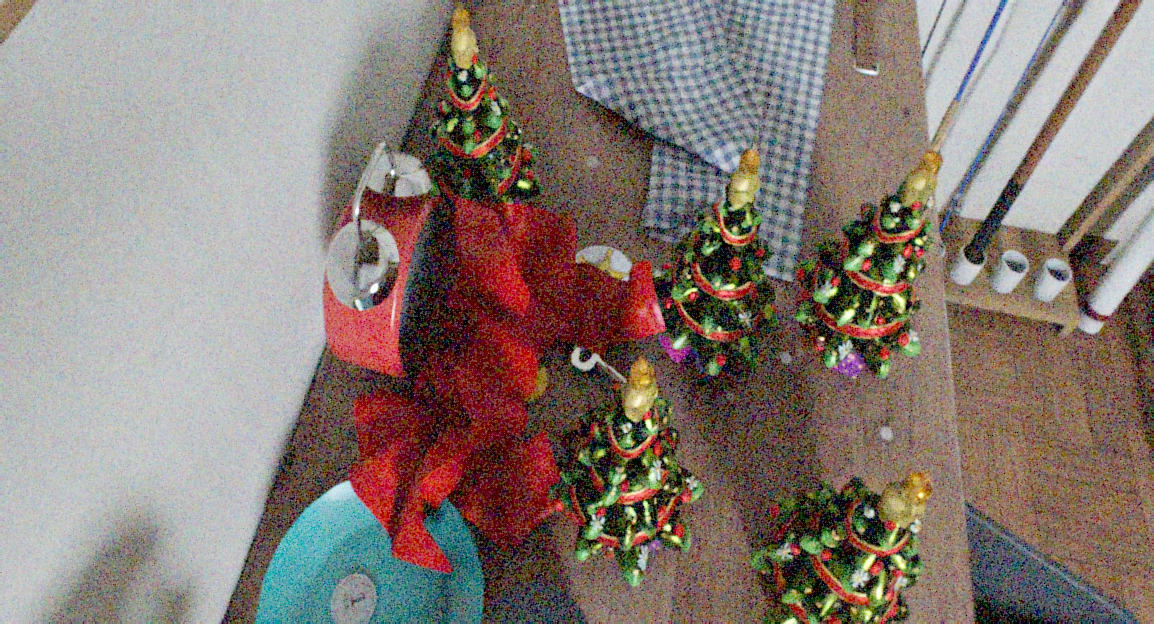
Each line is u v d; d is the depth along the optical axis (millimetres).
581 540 389
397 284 387
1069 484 1374
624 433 332
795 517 385
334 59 449
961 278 1505
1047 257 1554
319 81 434
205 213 342
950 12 1258
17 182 239
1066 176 1465
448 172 485
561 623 235
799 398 474
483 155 471
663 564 422
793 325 501
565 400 472
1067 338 1528
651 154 574
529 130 585
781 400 473
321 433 458
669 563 423
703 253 406
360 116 499
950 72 1346
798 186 557
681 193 536
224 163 351
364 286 370
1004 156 1461
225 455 388
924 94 611
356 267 369
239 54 350
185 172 323
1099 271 1612
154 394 323
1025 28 1251
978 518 952
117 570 315
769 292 434
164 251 316
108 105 273
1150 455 1405
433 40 624
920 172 373
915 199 382
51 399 266
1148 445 1415
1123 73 1275
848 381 480
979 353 1509
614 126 588
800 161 570
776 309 459
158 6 292
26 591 267
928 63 1342
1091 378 1484
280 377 438
